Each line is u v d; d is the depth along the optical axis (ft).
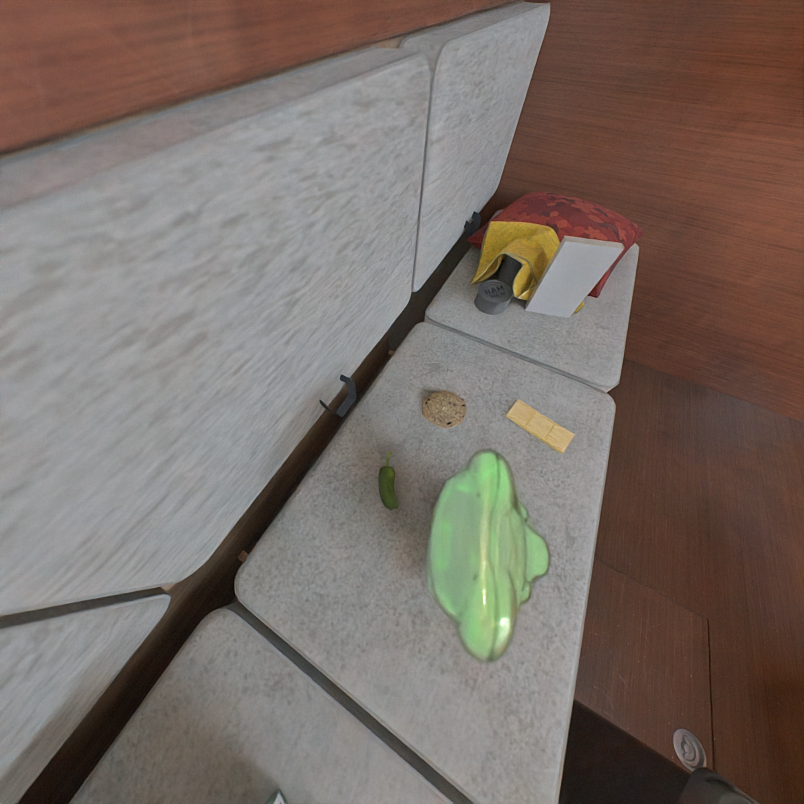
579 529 1.396
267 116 0.633
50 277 0.435
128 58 0.520
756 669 2.191
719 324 3.017
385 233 1.265
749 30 1.758
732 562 2.574
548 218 2.260
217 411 0.849
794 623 2.341
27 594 0.612
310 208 0.827
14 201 0.393
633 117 2.244
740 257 2.548
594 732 1.541
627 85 2.142
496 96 1.749
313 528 1.389
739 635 2.300
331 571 1.293
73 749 1.284
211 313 0.693
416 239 1.742
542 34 2.063
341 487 1.497
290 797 0.947
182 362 0.681
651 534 2.697
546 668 1.122
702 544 2.652
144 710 1.068
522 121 2.580
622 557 2.595
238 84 0.739
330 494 1.481
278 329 0.922
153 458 0.724
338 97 0.765
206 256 0.627
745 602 2.416
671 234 2.661
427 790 0.972
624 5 1.901
